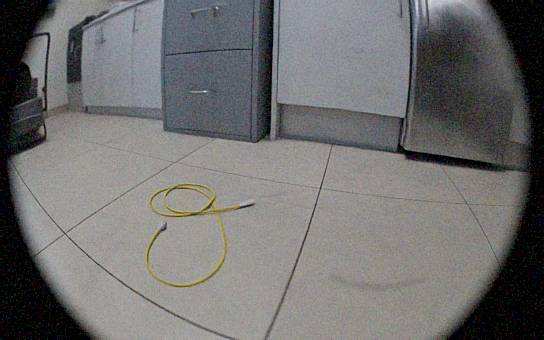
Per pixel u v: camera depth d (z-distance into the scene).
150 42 1.156
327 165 0.765
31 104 0.721
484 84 0.598
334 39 0.793
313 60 0.842
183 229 0.439
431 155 0.864
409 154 0.871
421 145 0.766
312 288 0.315
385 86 0.787
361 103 0.836
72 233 0.350
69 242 0.322
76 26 1.413
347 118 0.932
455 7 0.549
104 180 0.590
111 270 0.296
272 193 0.593
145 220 0.449
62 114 1.647
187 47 0.912
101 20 1.233
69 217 0.395
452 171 0.705
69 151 0.782
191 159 0.777
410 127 0.763
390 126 0.884
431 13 0.602
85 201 0.472
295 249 0.403
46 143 0.865
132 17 1.145
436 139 0.739
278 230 0.456
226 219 0.483
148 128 1.130
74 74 1.569
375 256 0.371
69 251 0.299
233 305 0.280
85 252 0.315
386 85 0.785
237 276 0.337
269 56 0.954
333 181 0.658
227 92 0.919
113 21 1.200
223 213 0.503
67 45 1.612
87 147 0.840
